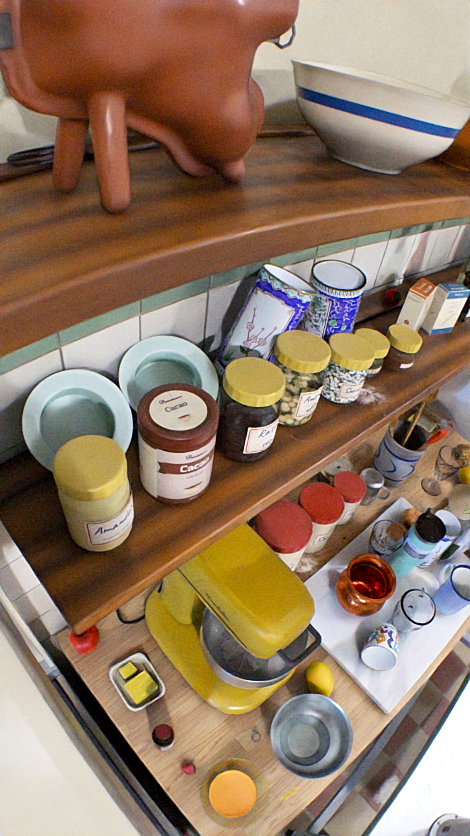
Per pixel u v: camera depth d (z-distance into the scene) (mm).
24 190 266
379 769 1712
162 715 945
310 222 261
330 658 1029
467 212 369
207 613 919
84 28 141
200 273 242
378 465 1271
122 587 491
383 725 950
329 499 1074
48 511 535
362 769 1522
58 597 480
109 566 503
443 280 938
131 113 217
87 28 141
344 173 327
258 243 250
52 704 192
